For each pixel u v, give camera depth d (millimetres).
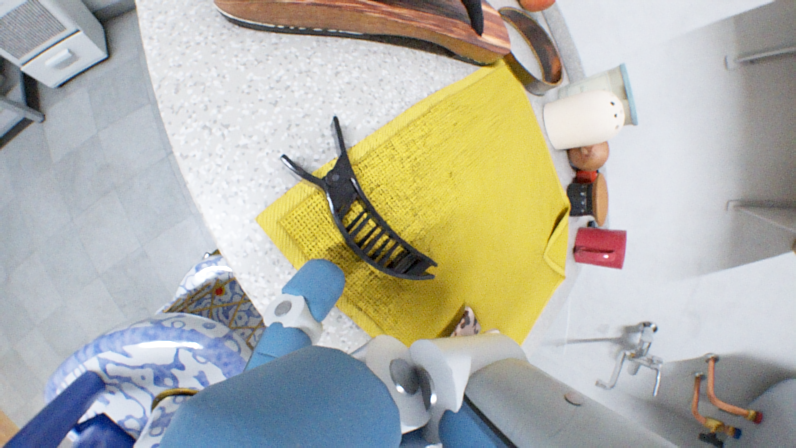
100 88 376
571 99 201
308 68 102
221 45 76
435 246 157
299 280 70
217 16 69
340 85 113
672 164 224
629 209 344
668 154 225
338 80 112
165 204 629
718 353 175
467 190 168
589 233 315
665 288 304
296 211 109
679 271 265
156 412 162
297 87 101
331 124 106
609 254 256
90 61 291
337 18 89
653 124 228
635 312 394
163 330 212
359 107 121
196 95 76
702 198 188
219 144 87
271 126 98
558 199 267
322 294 71
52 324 315
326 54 106
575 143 227
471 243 176
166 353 206
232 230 95
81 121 357
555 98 270
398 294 145
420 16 106
